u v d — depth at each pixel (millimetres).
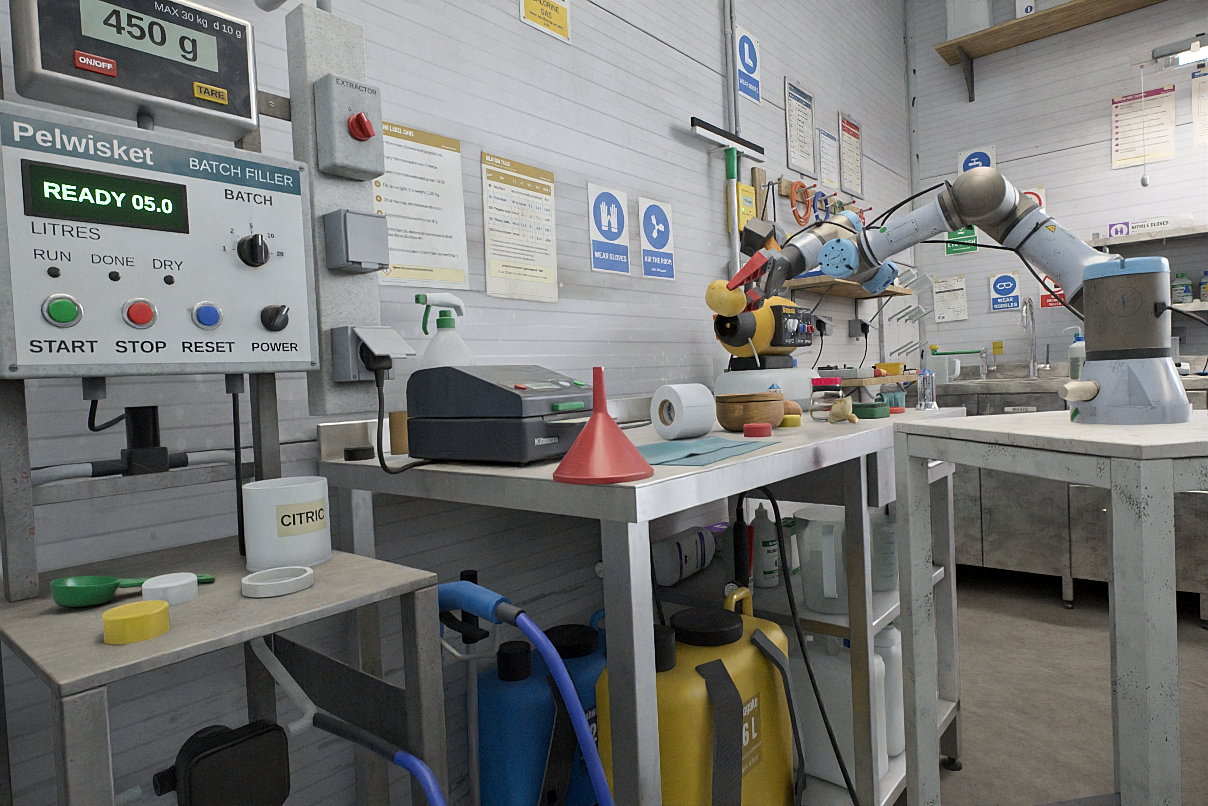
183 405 1028
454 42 1412
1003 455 866
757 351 1731
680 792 964
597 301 1728
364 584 728
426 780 712
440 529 1365
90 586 679
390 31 1301
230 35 827
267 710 1022
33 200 660
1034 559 2824
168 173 748
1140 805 700
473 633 794
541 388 979
